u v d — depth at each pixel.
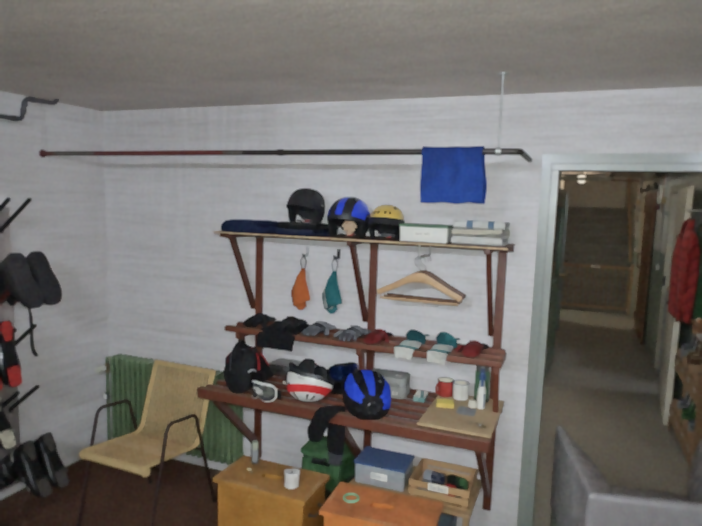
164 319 3.751
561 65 2.173
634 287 9.134
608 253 10.768
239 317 3.523
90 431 3.870
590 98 2.645
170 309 3.723
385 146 3.047
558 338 7.660
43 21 1.802
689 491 2.502
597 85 2.513
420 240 2.746
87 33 1.924
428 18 1.662
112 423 3.864
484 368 2.853
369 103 3.056
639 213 9.138
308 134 3.212
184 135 3.534
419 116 2.960
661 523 2.079
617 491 2.606
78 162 3.614
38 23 1.825
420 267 3.045
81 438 3.802
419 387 3.120
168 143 3.587
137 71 2.502
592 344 7.382
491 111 2.820
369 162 3.091
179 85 2.795
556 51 1.977
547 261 2.791
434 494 2.752
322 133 3.179
